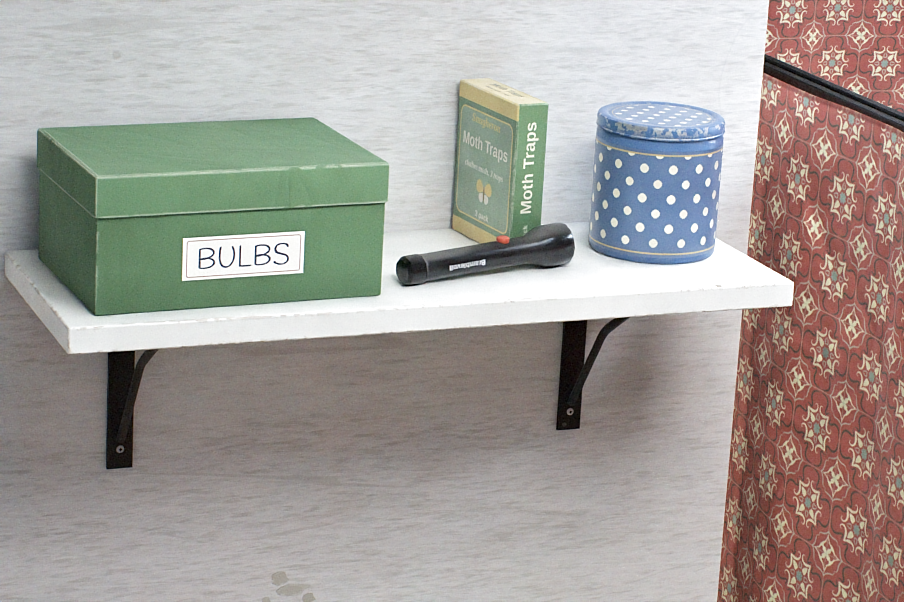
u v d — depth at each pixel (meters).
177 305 1.978
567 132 2.296
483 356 2.322
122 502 2.215
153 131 2.075
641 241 2.194
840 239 2.362
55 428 2.172
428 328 2.043
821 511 2.412
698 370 2.420
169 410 2.210
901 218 2.259
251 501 2.266
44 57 2.083
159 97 2.131
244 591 2.286
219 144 2.046
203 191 1.960
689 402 2.426
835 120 2.359
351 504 2.307
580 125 2.299
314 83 2.184
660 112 2.232
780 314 2.457
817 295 2.399
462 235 2.250
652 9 2.298
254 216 1.987
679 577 2.474
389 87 2.214
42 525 2.191
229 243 1.983
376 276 2.047
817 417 2.410
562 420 2.368
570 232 2.161
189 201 1.957
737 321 2.423
